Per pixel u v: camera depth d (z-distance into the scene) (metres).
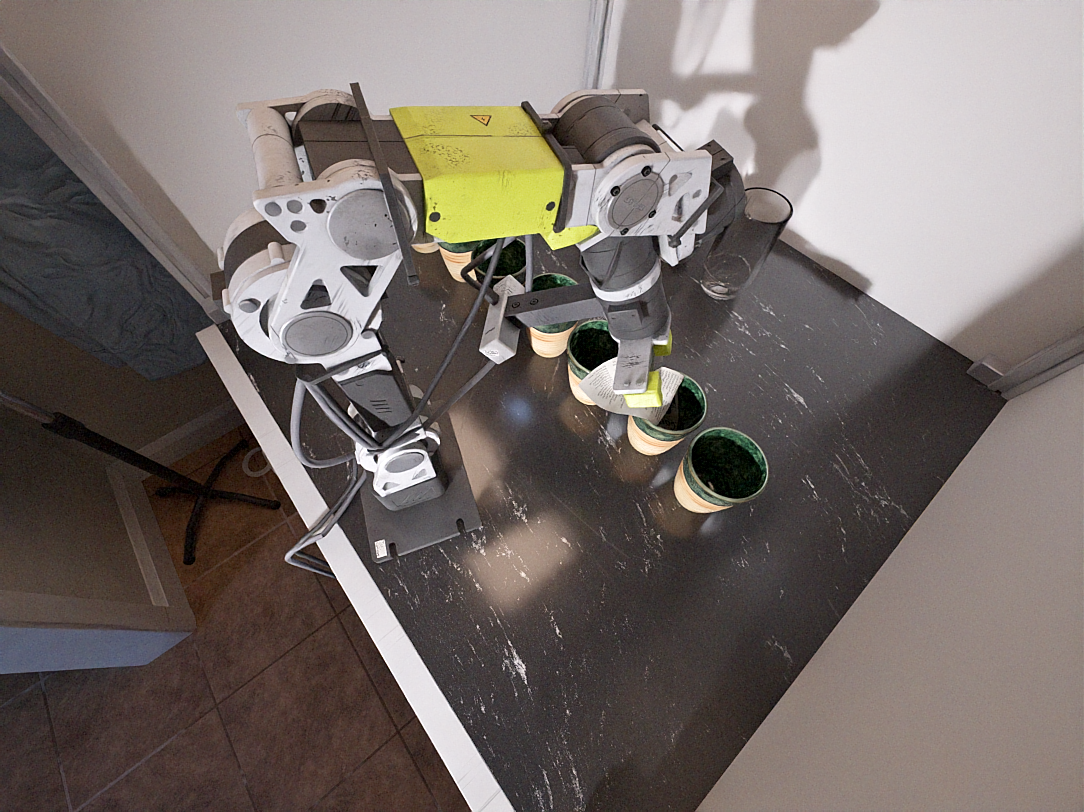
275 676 1.136
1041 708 0.236
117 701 1.107
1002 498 0.425
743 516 0.526
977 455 0.542
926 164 0.557
